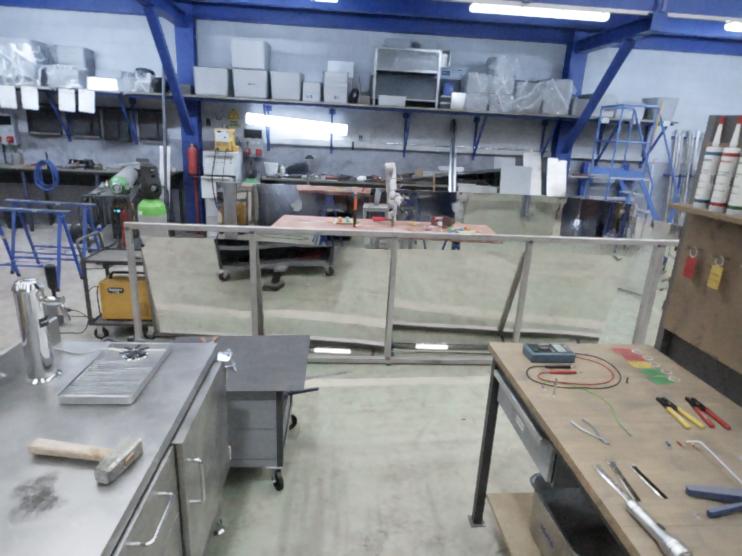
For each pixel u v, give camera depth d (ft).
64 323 13.806
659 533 3.432
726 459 4.453
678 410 5.183
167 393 5.068
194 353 5.973
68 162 24.640
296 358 8.243
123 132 24.838
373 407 10.426
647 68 26.000
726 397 5.564
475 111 24.048
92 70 23.804
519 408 5.627
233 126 25.358
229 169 23.783
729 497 3.854
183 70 23.709
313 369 11.934
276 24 23.977
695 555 3.389
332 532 7.144
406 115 25.712
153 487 3.988
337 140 25.829
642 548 3.425
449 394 11.102
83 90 22.499
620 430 4.820
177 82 21.894
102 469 3.736
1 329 13.261
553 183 26.288
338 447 9.058
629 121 24.909
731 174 5.408
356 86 25.223
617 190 27.866
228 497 7.712
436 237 11.457
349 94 24.545
